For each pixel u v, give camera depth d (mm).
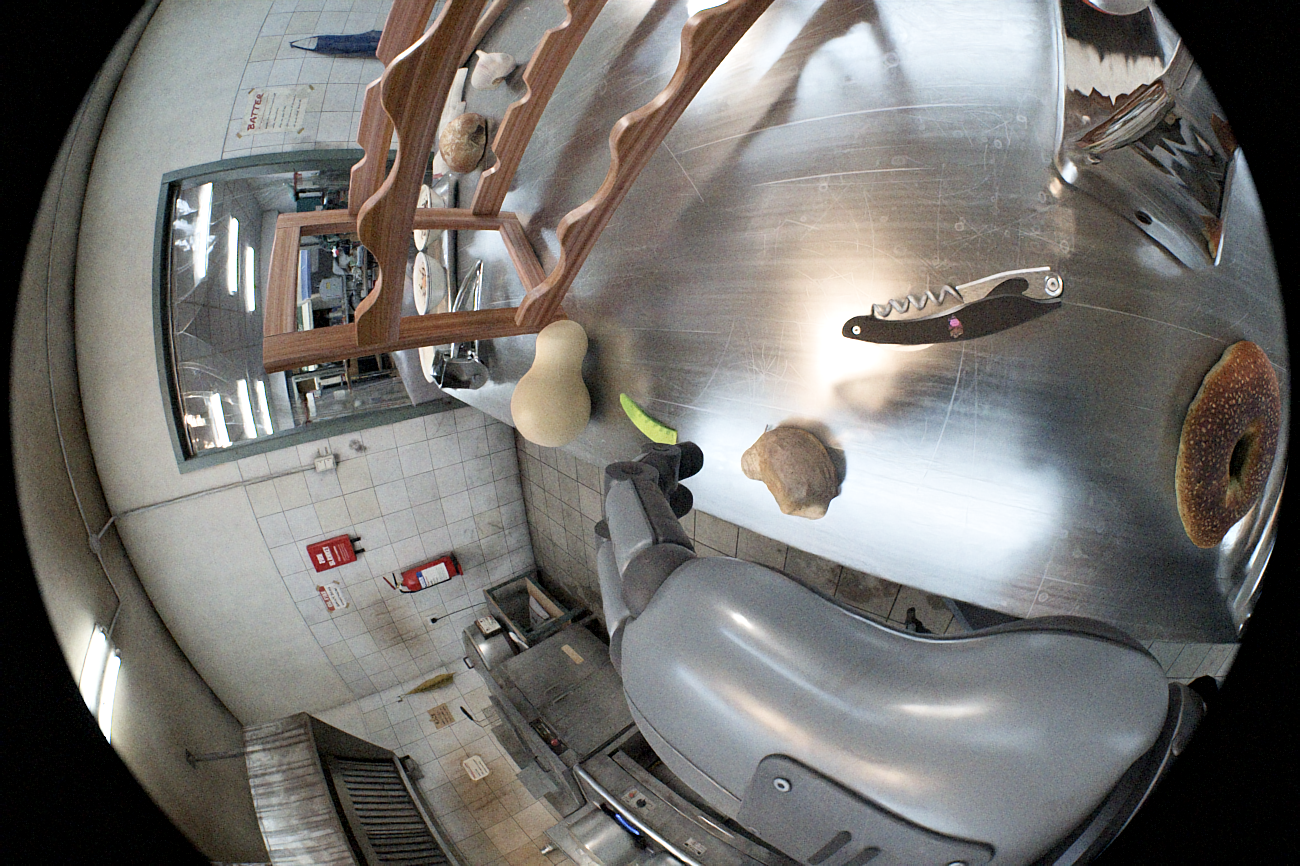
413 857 629
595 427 382
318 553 1553
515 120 307
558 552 2403
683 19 210
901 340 165
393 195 161
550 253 386
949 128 125
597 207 257
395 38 168
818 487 197
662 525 82
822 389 213
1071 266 100
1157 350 67
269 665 1214
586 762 1200
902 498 186
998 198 119
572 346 334
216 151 789
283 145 1095
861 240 179
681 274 271
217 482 1115
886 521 195
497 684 1595
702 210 247
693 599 57
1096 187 70
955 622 766
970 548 157
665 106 199
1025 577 131
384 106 115
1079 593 102
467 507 2313
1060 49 51
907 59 124
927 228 151
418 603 2076
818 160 183
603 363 354
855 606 1009
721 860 697
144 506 700
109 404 516
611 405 357
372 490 1836
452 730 1676
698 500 301
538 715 1457
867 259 179
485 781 1358
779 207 208
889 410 186
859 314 189
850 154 169
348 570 1722
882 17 121
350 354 238
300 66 959
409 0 144
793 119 185
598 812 1015
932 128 132
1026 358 127
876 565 201
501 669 1729
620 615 84
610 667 1803
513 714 1419
